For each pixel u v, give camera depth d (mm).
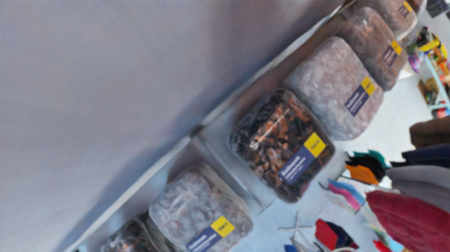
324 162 463
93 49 111
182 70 258
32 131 108
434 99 2518
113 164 343
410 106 2678
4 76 58
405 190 787
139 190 666
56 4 60
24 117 91
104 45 117
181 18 160
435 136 692
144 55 167
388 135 2648
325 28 702
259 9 254
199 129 850
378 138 2646
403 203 580
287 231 2574
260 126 465
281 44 589
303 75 474
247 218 485
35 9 51
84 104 149
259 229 2578
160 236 548
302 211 2590
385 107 2675
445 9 1667
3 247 135
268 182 466
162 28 153
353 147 2640
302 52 694
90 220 577
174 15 149
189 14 162
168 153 750
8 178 103
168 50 191
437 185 517
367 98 457
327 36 699
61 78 104
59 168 183
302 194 460
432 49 2028
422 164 711
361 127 461
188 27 181
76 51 99
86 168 252
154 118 329
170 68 228
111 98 180
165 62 208
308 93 490
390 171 843
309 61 481
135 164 482
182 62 238
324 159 461
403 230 624
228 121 680
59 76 101
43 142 129
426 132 733
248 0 210
